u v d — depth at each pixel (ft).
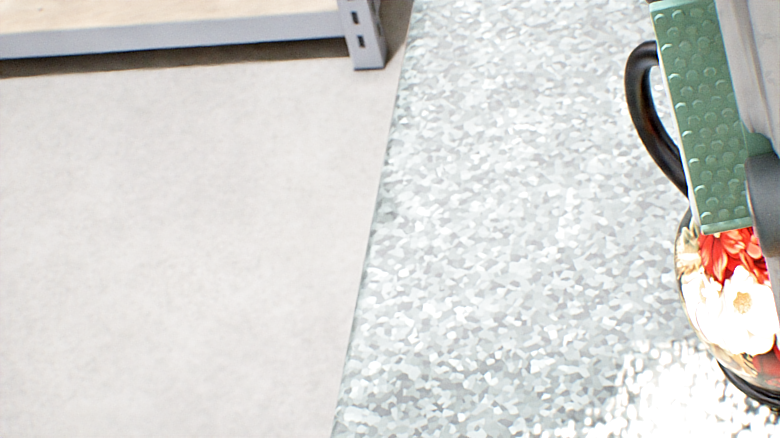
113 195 7.003
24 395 6.325
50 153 7.264
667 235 2.429
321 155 6.934
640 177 2.519
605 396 2.252
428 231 2.524
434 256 2.487
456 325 2.387
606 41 2.744
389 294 2.451
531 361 2.317
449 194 2.569
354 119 7.049
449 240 2.503
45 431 6.183
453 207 2.549
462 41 2.810
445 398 2.301
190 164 7.046
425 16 2.874
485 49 2.786
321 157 6.926
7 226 6.994
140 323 6.471
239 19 7.139
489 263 2.457
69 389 6.304
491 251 2.472
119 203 6.962
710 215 1.436
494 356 2.335
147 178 7.036
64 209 7.000
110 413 6.186
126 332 6.452
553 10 2.822
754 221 1.062
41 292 6.688
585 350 2.312
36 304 6.647
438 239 2.509
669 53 1.348
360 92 7.159
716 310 2.081
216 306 6.459
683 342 2.290
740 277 2.041
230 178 6.941
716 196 1.427
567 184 2.537
